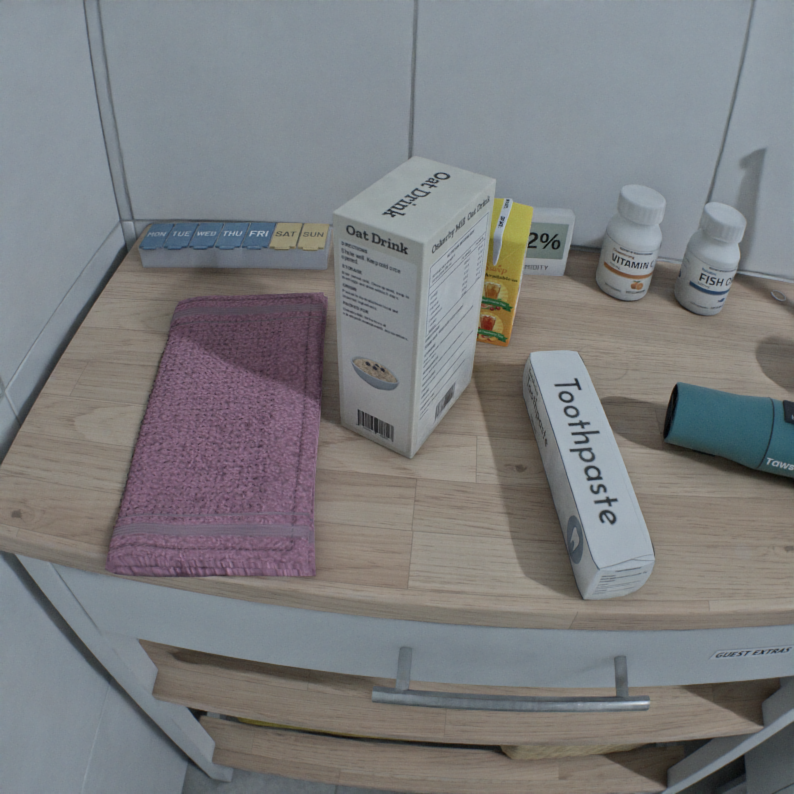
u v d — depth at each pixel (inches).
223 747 34.47
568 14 19.29
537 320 22.36
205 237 23.90
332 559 15.75
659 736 24.03
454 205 14.42
